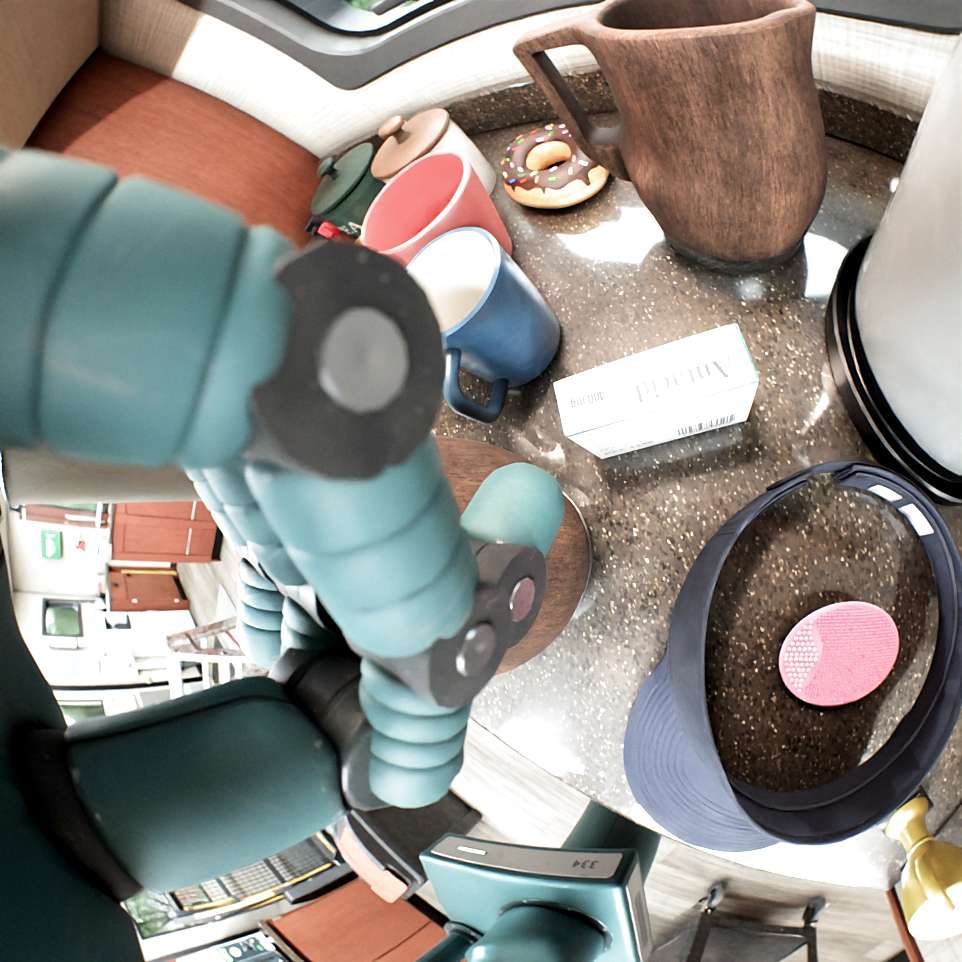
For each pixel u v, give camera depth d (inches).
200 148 12.92
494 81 10.86
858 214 5.74
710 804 5.48
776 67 2.20
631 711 8.02
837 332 5.88
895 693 4.56
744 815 3.18
